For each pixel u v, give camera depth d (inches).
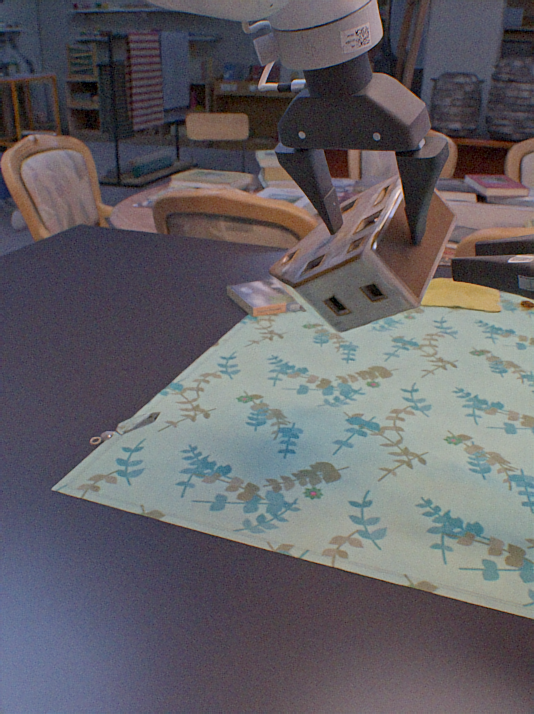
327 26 17.63
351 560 23.22
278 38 18.59
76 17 347.63
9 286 47.85
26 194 88.35
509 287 20.19
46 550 23.47
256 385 34.73
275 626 20.60
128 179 251.52
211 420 31.55
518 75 122.87
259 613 21.06
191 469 27.98
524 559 23.29
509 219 76.71
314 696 18.36
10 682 18.55
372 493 26.66
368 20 18.00
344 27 17.71
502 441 30.17
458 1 138.06
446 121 130.23
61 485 26.84
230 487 26.91
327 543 24.00
